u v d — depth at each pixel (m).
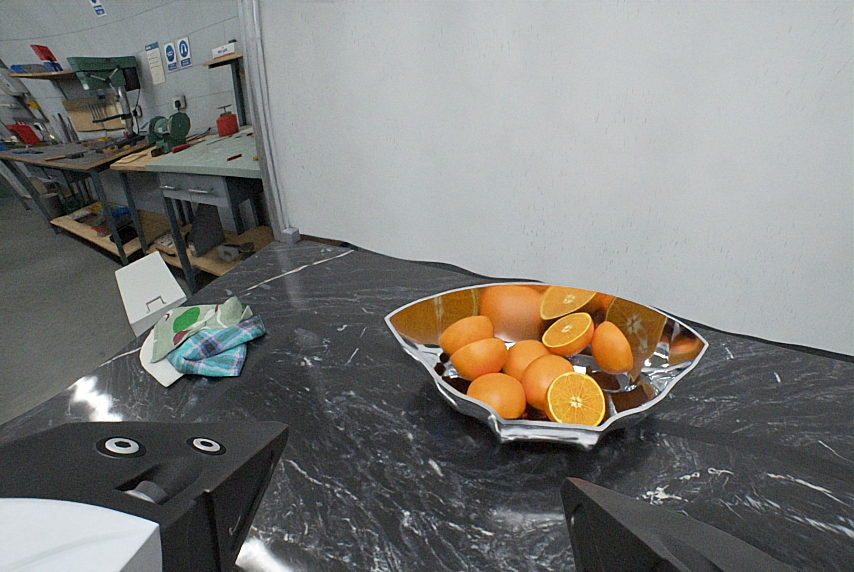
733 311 0.556
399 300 0.707
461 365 0.493
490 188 0.672
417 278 0.763
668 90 0.474
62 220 3.507
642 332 0.514
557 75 0.540
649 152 0.532
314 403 0.518
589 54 0.494
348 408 0.511
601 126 0.540
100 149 2.435
